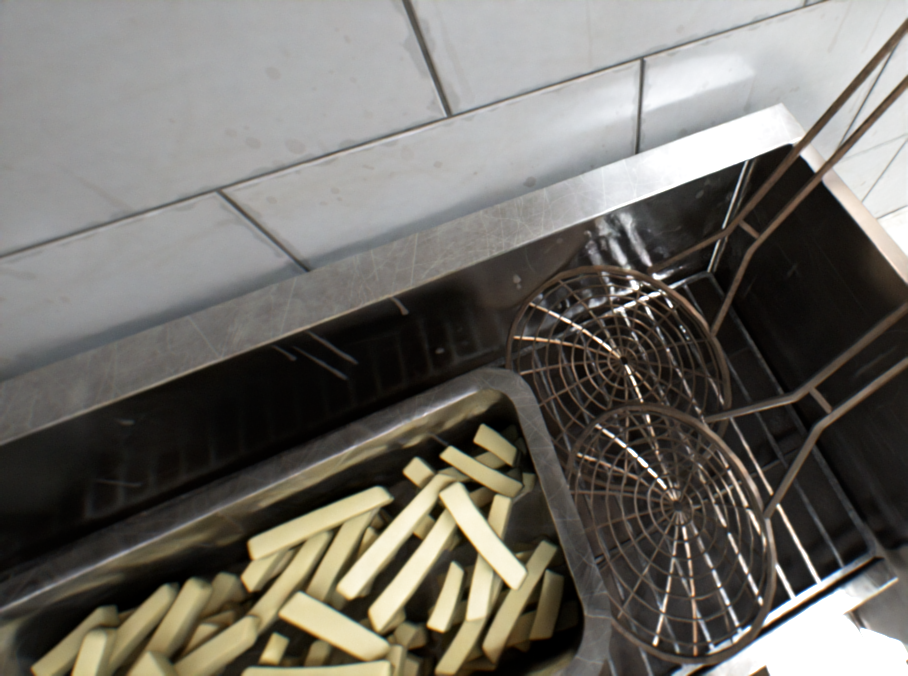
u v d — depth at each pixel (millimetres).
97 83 171
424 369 411
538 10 220
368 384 390
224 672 332
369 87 215
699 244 334
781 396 292
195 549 325
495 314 389
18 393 233
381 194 266
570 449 408
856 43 344
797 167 321
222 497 302
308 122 216
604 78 269
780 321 416
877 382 264
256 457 407
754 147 313
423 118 240
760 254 408
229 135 205
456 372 444
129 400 281
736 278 329
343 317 306
